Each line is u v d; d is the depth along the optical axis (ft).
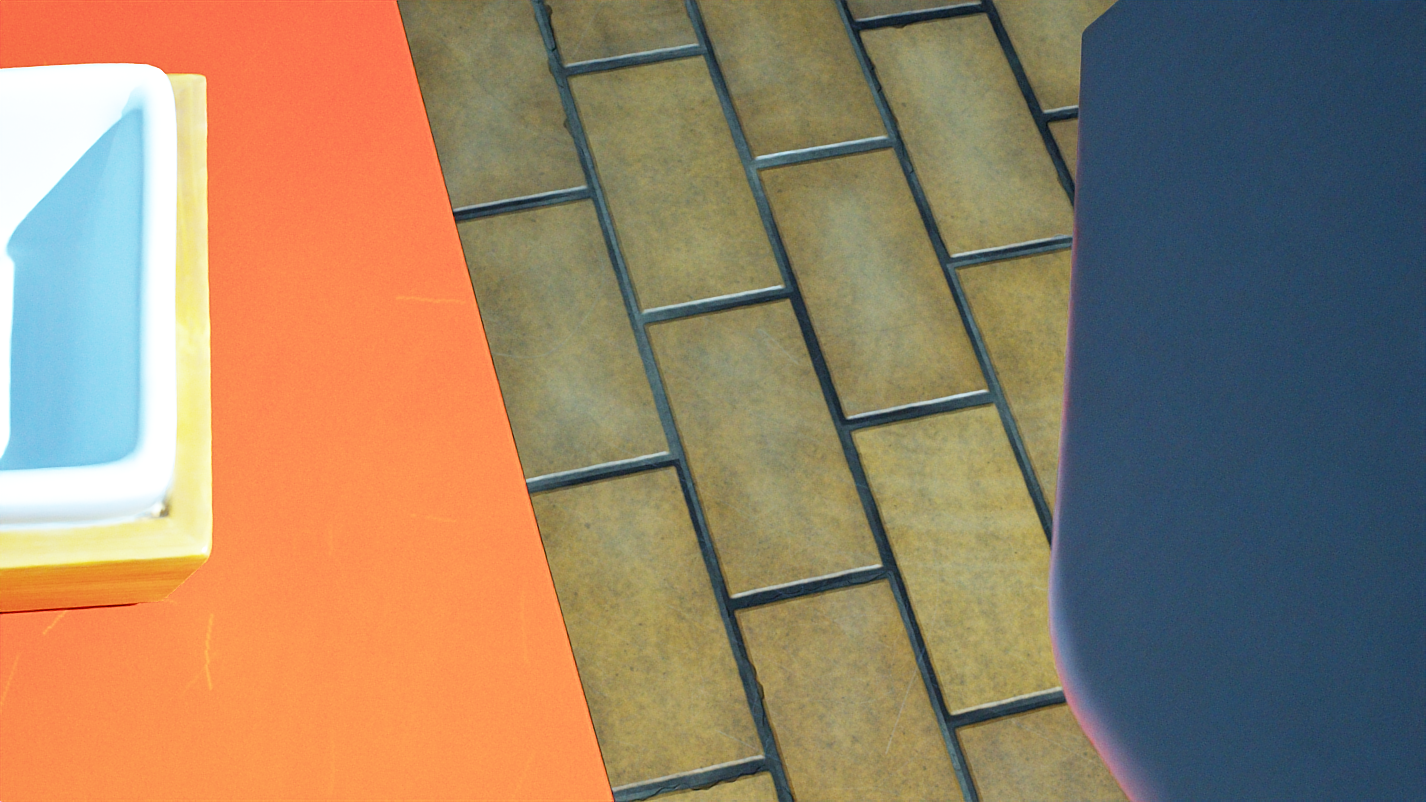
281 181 1.478
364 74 1.527
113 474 1.176
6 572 1.195
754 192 5.076
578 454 4.707
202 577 1.331
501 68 5.197
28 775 1.259
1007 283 5.009
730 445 4.747
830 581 4.607
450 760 1.287
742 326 4.896
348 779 1.276
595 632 4.509
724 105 5.193
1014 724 4.480
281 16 1.548
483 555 1.354
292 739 1.285
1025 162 5.182
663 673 4.477
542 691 1.313
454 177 5.033
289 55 1.531
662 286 4.931
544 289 4.903
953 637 4.566
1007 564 4.658
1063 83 5.311
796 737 4.431
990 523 4.703
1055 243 5.074
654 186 5.063
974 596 4.616
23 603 1.277
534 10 5.292
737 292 4.939
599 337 4.853
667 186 5.065
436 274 1.451
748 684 4.479
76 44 1.523
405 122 1.509
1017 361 4.908
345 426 1.390
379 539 1.354
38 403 1.292
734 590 4.580
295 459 1.376
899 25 5.357
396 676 1.310
